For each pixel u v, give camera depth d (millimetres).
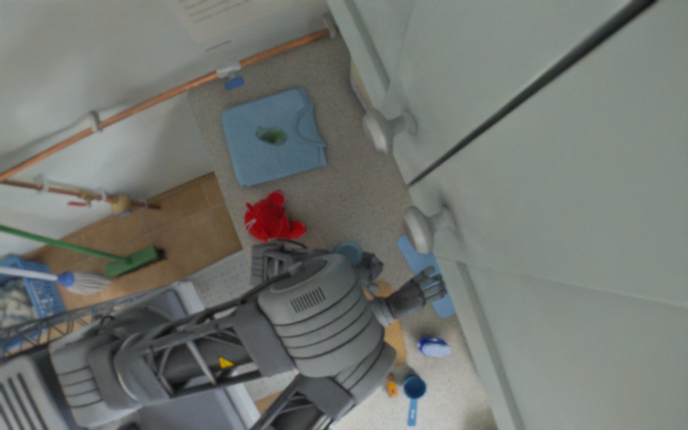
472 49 153
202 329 415
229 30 794
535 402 266
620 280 115
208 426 682
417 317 958
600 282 127
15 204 1169
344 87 977
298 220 966
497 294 270
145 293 1296
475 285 317
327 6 847
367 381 521
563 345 191
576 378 187
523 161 151
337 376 526
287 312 371
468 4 140
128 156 1227
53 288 1815
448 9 157
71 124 881
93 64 707
